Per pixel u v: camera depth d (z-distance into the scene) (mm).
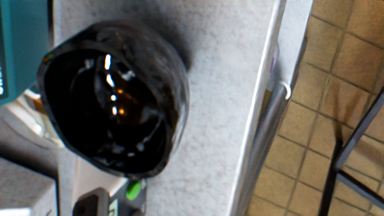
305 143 1686
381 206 1579
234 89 455
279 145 1709
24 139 534
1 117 486
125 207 493
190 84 461
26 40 406
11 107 470
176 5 423
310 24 1467
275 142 1706
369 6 1408
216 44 435
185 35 436
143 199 525
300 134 1671
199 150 499
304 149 1699
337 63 1515
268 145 1257
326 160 1706
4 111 475
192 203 538
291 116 1641
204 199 531
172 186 530
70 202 571
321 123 1634
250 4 411
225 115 471
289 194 1813
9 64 396
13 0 375
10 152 547
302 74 1555
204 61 446
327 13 1441
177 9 425
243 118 470
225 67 445
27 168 548
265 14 413
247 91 454
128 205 498
